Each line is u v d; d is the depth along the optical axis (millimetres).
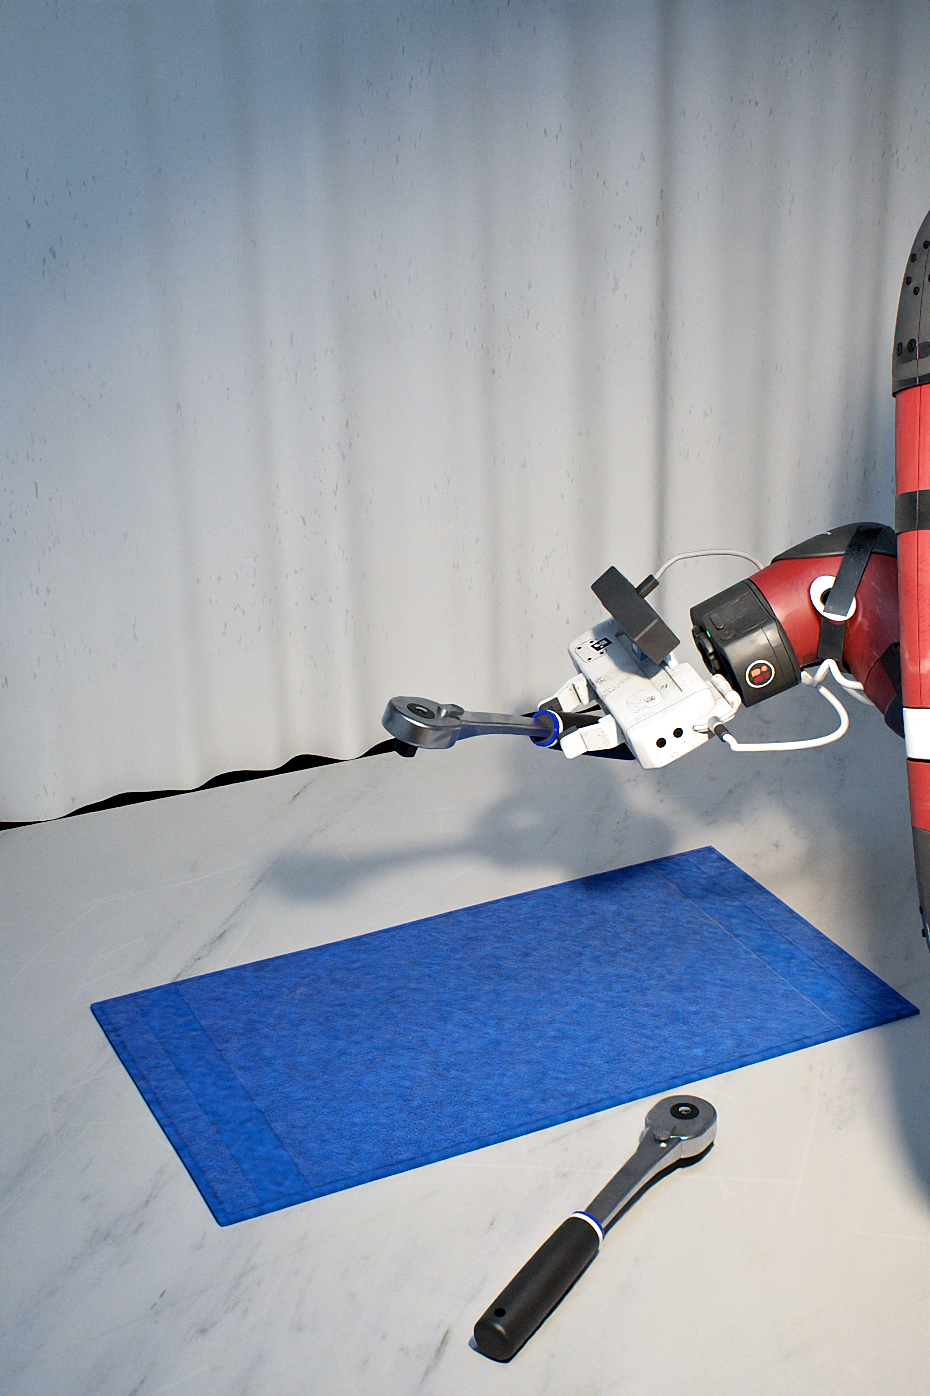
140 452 2014
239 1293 1420
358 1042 1701
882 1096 1617
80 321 1955
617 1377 1334
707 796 2119
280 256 2017
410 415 2131
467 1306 1401
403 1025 1724
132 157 1903
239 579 2116
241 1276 1437
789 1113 1599
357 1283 1427
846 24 2155
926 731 1184
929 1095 1617
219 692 2164
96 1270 1447
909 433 1192
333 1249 1461
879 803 2094
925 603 1178
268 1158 1556
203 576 2105
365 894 1945
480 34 2009
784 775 2161
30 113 1863
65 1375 1349
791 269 2247
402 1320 1390
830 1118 1592
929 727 1181
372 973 1803
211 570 2107
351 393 2088
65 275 1933
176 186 1944
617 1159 1550
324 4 1931
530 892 1931
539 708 1639
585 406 2198
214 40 1899
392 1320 1390
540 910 1899
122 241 1930
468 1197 1512
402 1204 1507
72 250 1927
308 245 2007
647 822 2068
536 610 2283
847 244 2253
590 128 2090
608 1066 1659
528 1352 1358
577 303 2148
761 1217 1482
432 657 2243
